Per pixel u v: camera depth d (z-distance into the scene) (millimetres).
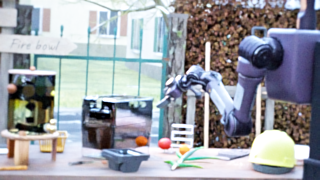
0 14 4527
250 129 2468
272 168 2843
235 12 5149
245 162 3095
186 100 5181
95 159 2973
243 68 2348
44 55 4872
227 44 5247
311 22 2429
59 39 4561
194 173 2771
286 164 2847
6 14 4538
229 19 5183
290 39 2330
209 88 2666
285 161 2846
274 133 2915
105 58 4959
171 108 5070
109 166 2801
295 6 5248
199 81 2689
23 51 4564
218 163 3032
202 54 5171
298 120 5336
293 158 2895
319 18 5683
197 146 5244
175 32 5020
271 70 2411
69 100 12910
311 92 2372
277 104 5299
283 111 5412
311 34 2344
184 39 5039
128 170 2712
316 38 2359
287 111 5521
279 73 2378
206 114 4833
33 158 2920
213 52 5185
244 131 2463
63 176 2602
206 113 4833
